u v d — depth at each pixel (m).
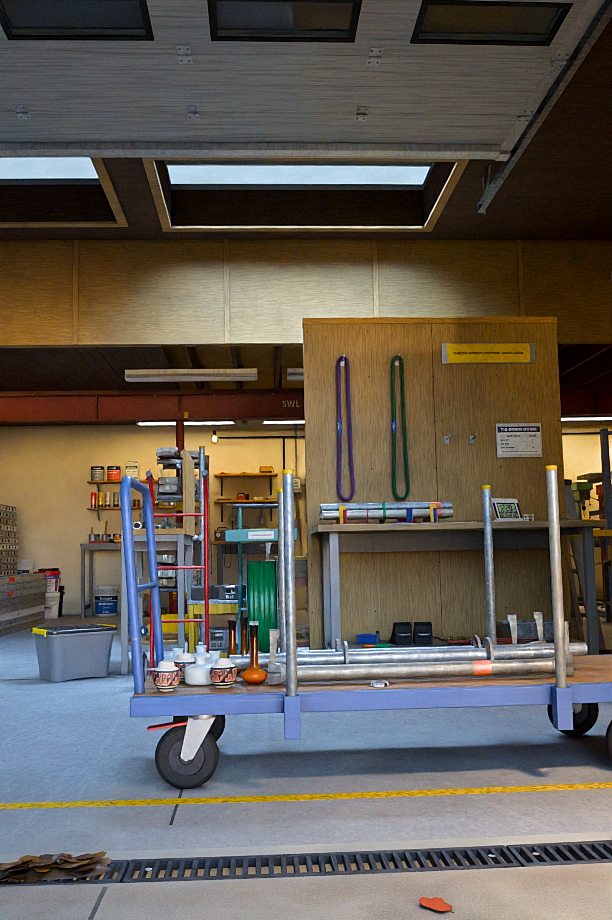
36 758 3.179
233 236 7.113
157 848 2.174
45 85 4.373
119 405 9.130
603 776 2.770
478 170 5.954
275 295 7.151
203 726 2.728
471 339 5.547
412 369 5.506
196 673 2.884
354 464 5.423
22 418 9.062
